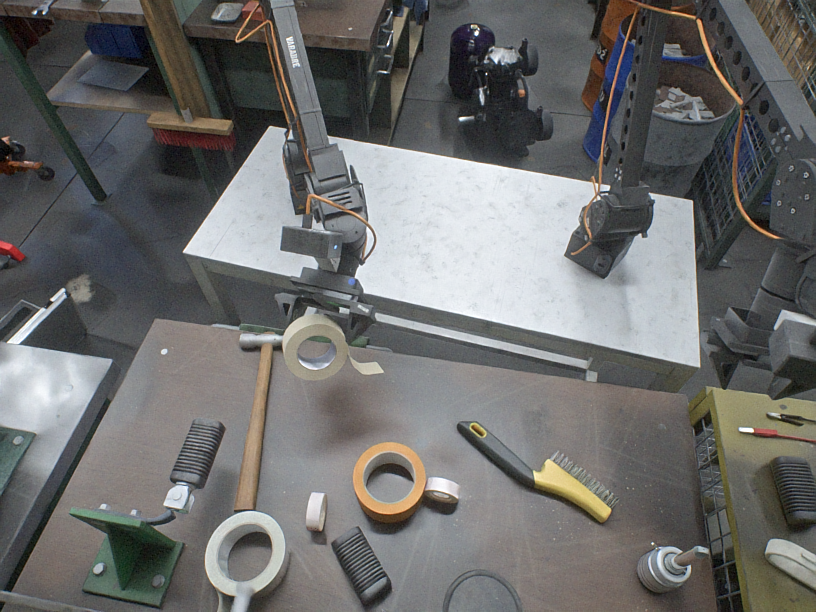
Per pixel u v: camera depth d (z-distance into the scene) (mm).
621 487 847
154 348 1000
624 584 767
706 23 664
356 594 761
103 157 2648
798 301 528
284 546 754
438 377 962
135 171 2585
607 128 2445
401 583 769
